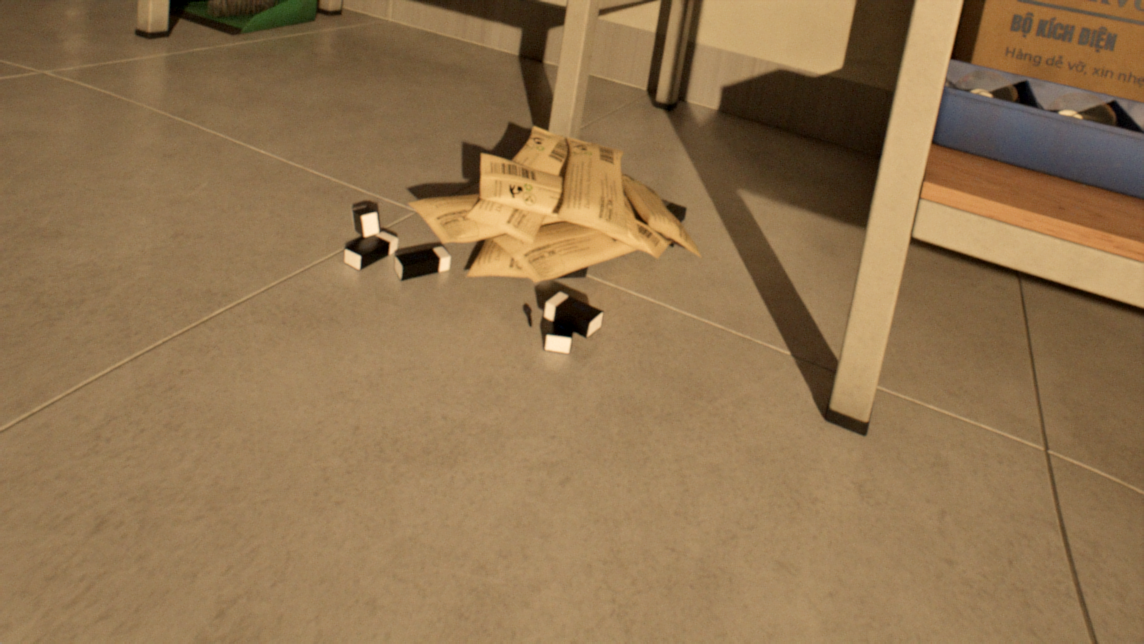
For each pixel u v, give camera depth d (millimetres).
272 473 422
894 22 1147
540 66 1348
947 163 551
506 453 462
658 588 391
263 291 579
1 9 1165
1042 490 511
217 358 500
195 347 507
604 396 529
